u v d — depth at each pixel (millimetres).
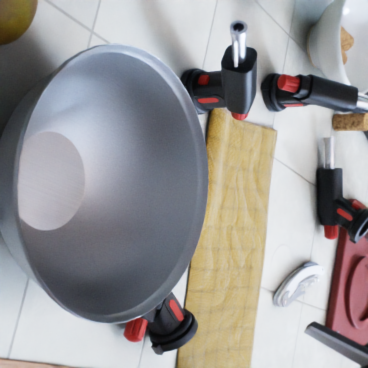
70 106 499
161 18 616
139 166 543
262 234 765
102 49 441
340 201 862
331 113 909
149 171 544
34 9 427
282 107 772
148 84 503
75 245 512
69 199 522
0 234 479
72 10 528
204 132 675
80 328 545
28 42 494
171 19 628
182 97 511
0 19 406
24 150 485
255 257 754
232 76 582
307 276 866
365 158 1008
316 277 869
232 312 722
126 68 485
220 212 697
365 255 987
